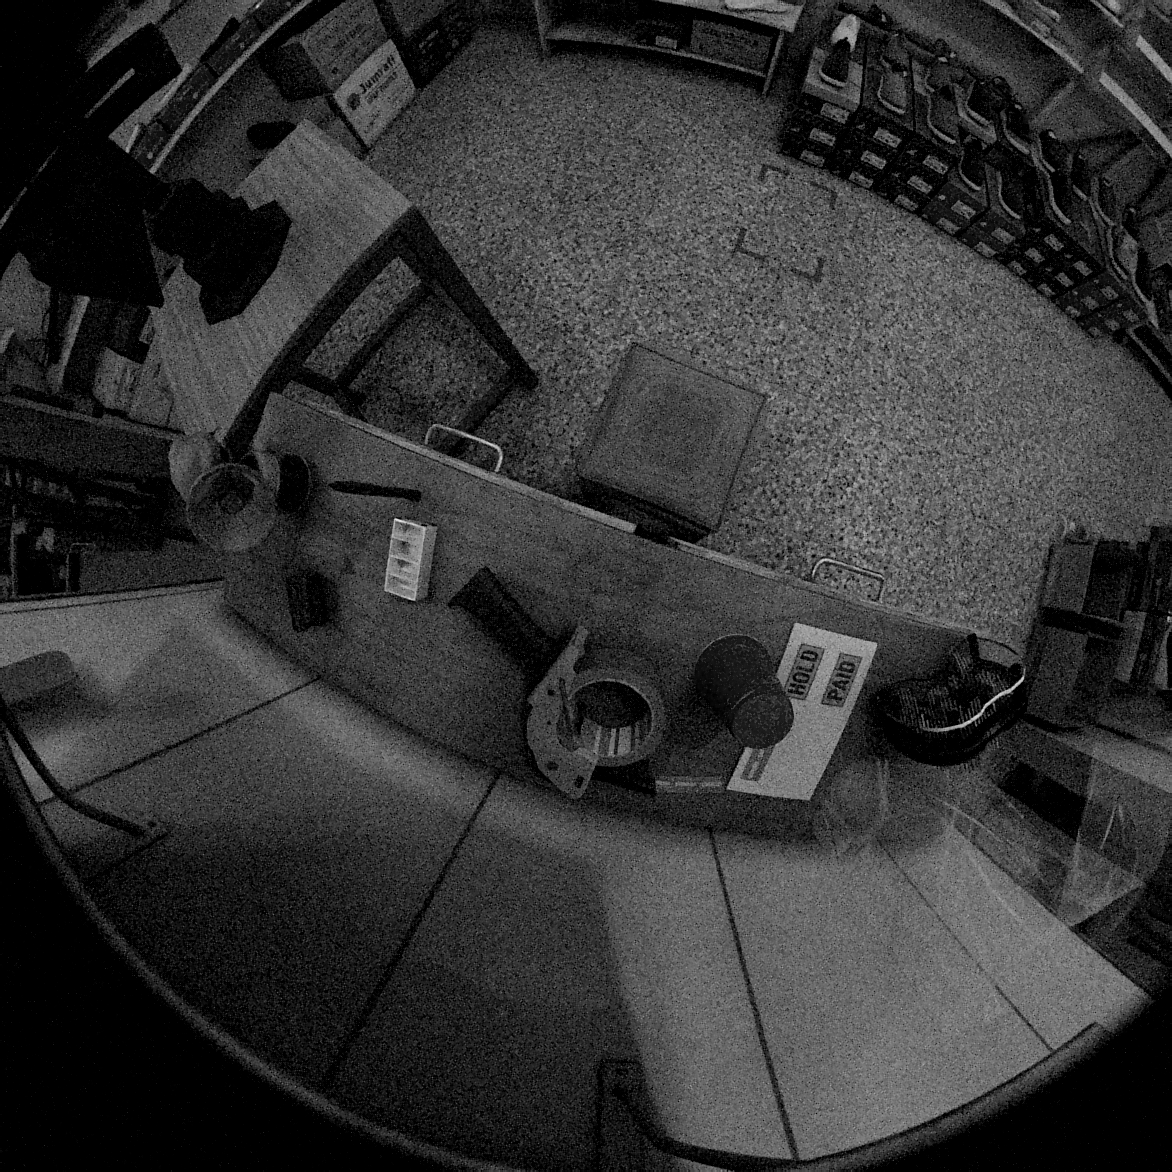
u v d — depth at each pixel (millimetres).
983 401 1241
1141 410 1317
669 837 343
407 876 184
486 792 325
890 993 133
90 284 56
